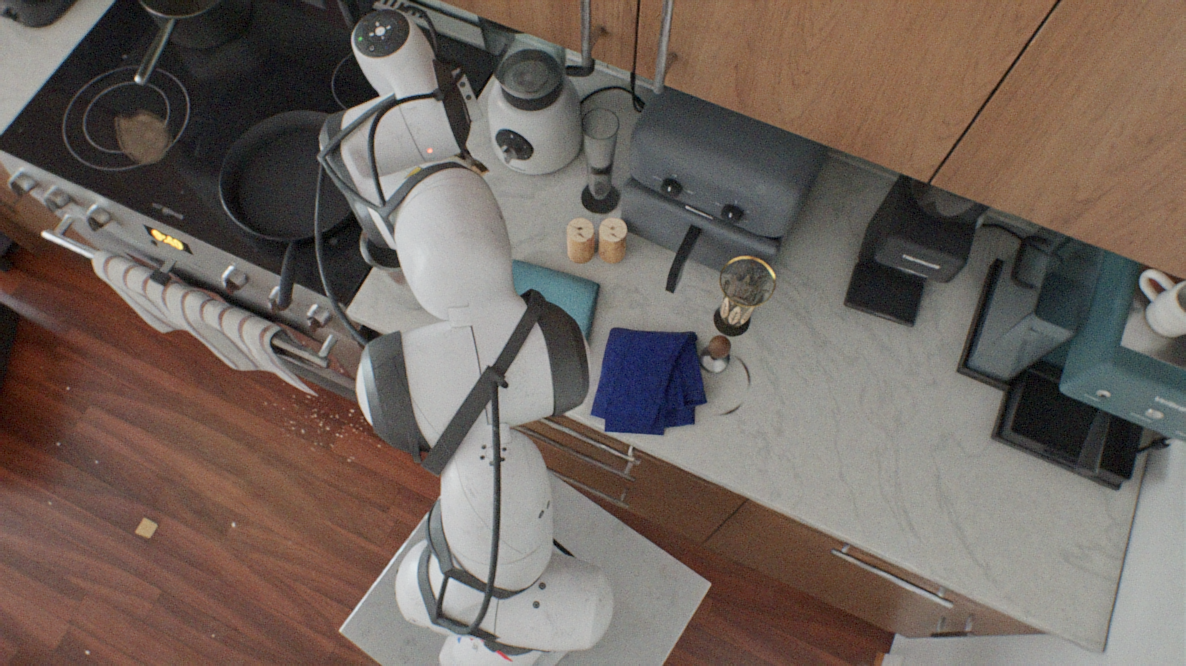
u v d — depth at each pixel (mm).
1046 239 1171
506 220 1435
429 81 959
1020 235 1419
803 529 1429
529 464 735
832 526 1243
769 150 1120
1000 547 1230
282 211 1434
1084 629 1188
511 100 1326
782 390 1321
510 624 907
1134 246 889
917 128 876
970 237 1168
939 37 762
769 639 2042
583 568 940
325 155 940
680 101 1150
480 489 716
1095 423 1134
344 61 1556
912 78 819
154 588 2095
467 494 719
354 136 955
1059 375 1282
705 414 1307
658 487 1652
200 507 2168
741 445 1289
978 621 1462
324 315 1409
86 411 2265
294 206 1438
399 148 967
